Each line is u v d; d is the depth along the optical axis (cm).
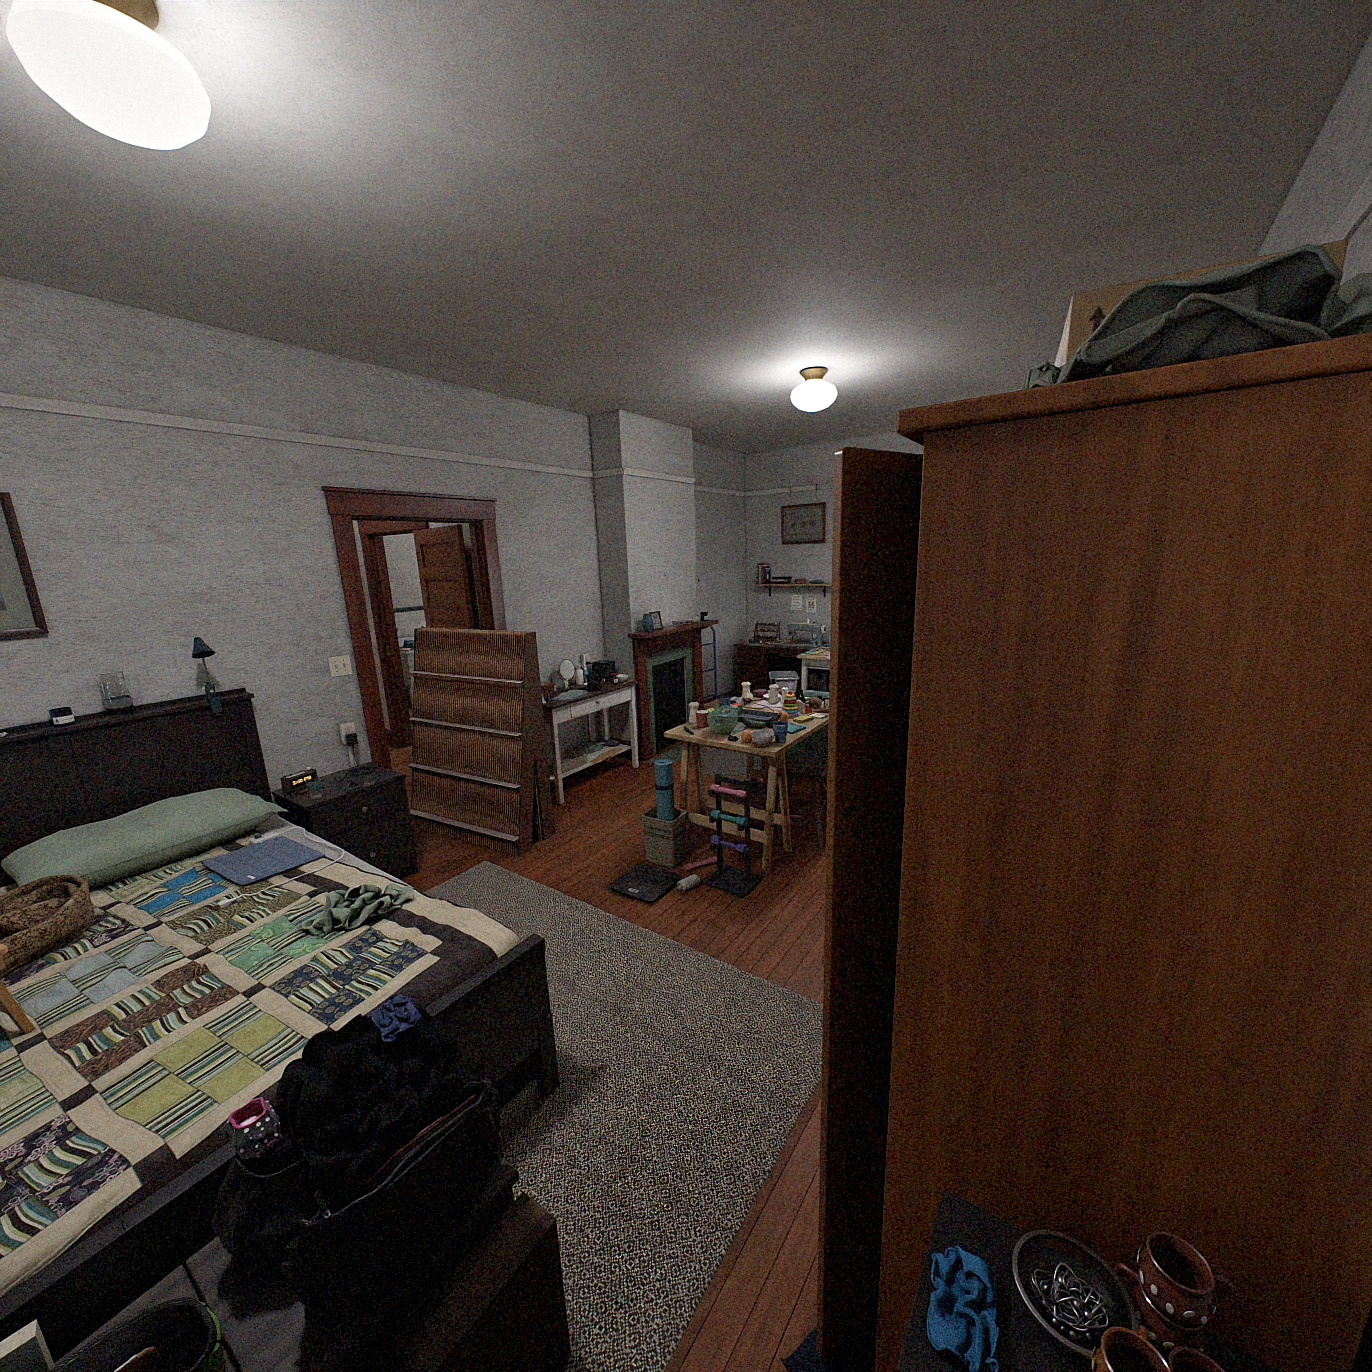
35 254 209.1
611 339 309.5
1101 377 64.4
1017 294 271.1
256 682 304.1
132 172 168.2
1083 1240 86.6
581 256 223.5
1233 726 65.0
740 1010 232.2
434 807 395.9
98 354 245.7
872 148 168.9
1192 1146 75.8
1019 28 131.2
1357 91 139.7
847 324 300.1
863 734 98.1
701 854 355.3
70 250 207.3
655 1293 144.0
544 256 222.6
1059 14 128.1
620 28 127.8
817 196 190.8
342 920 189.9
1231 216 211.3
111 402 250.3
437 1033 128.7
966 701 80.4
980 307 284.4
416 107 147.9
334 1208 110.7
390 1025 126.0
